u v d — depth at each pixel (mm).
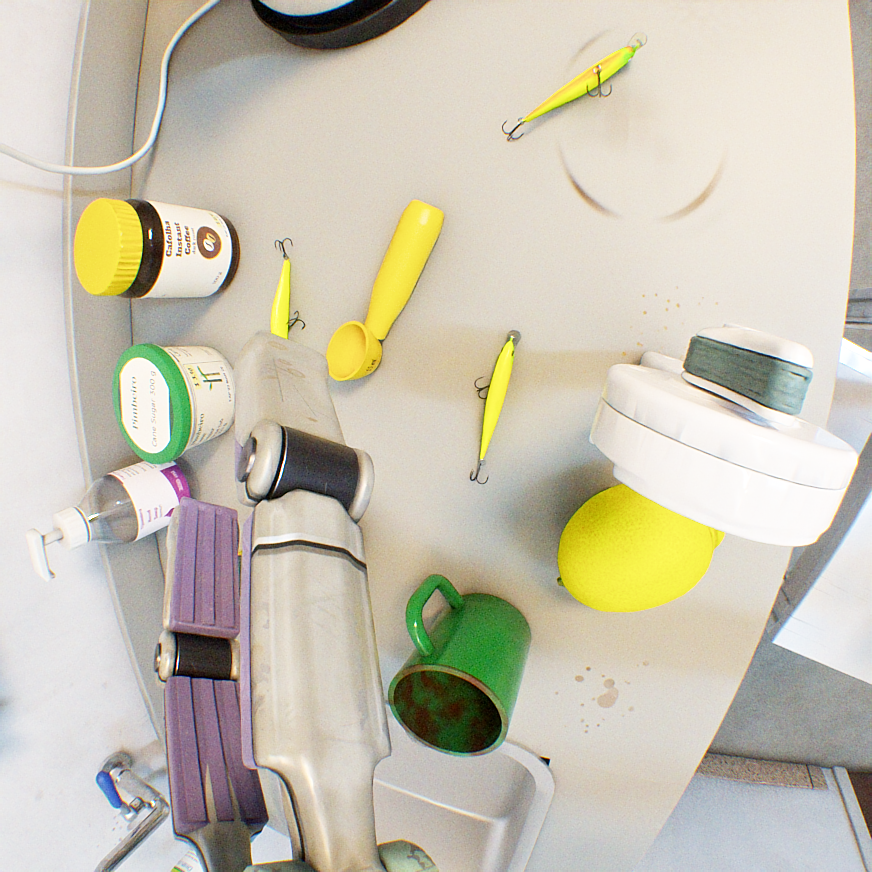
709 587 274
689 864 864
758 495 79
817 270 208
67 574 406
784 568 251
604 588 227
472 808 591
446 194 281
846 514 349
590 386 277
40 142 308
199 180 352
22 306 333
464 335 300
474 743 273
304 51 290
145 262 338
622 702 317
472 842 551
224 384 366
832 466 76
